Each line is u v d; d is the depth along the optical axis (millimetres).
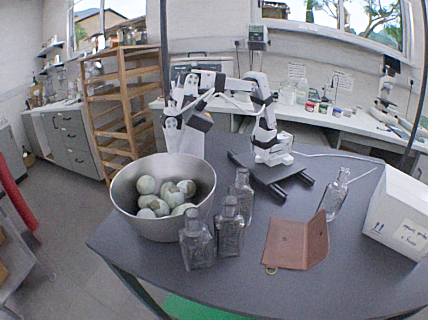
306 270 275
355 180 490
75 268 989
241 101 1088
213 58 1081
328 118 871
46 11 1634
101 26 1678
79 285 881
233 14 1276
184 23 1430
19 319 423
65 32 1785
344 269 258
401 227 236
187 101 298
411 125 801
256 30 948
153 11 1424
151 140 1664
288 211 409
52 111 1538
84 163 1719
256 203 438
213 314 670
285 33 1234
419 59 763
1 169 855
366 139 818
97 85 1560
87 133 1510
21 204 1064
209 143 713
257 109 455
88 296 829
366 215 360
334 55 1143
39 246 1060
